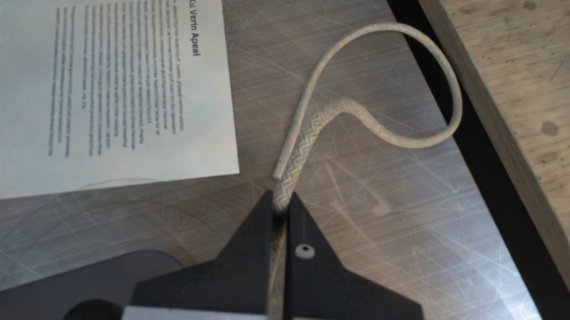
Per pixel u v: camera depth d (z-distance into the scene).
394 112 0.312
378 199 0.289
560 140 0.323
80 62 0.316
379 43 0.332
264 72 0.319
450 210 0.288
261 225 0.148
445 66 0.334
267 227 0.147
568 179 0.312
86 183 0.284
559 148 0.321
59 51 0.318
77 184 0.284
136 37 0.325
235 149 0.297
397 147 0.302
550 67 0.345
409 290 0.269
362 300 0.122
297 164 0.161
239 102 0.310
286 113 0.308
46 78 0.310
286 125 0.305
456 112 0.315
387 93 0.317
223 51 0.324
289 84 0.316
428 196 0.291
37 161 0.288
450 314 0.265
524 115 0.329
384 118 0.310
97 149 0.293
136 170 0.289
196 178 0.289
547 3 0.368
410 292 0.269
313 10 0.340
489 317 0.265
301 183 0.290
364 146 0.302
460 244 0.280
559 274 0.321
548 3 0.368
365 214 0.285
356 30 0.327
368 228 0.282
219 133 0.300
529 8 0.365
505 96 0.334
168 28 0.329
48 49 0.318
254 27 0.333
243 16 0.336
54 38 0.322
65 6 0.332
